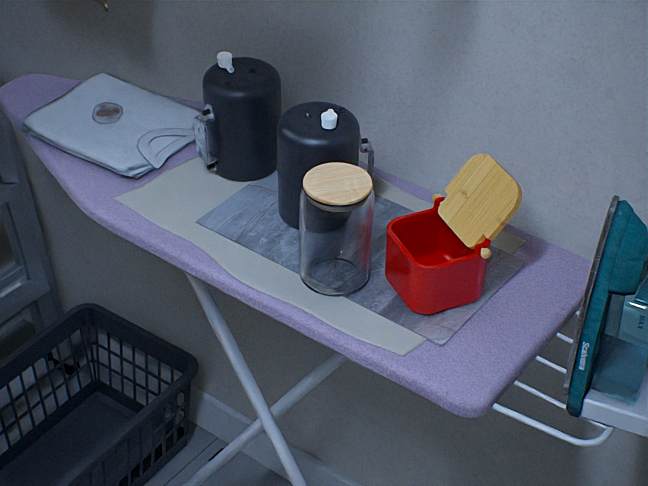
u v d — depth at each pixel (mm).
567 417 1795
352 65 1709
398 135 1721
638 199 1514
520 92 1546
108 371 2605
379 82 1693
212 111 1605
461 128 1640
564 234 1619
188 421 2383
